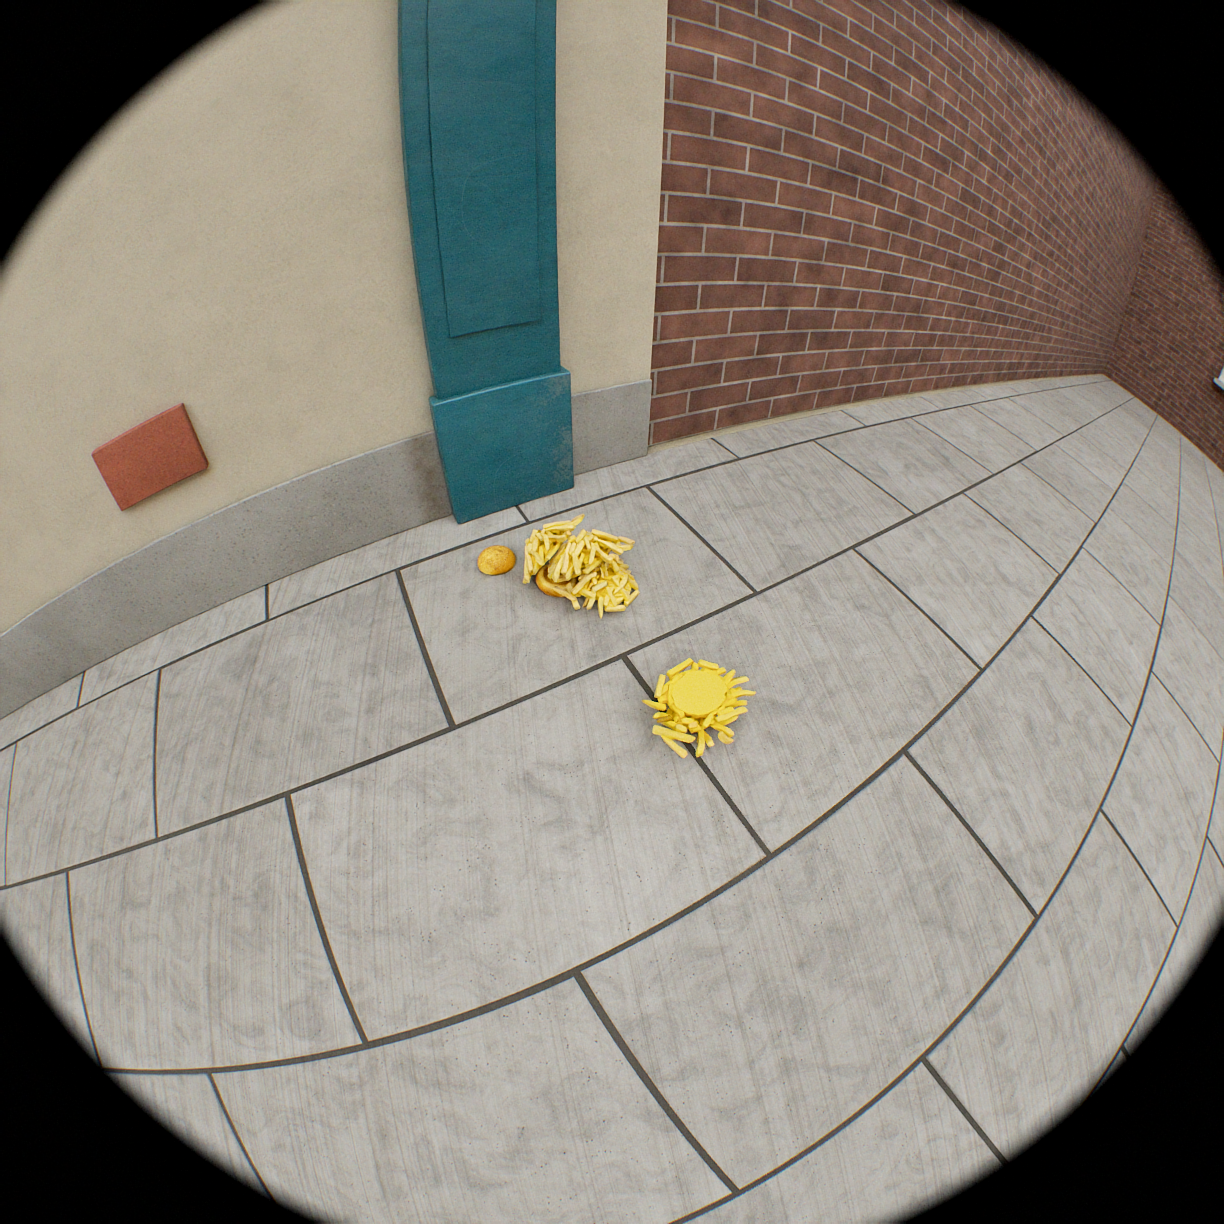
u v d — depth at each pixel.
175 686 0.745
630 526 1.075
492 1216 0.233
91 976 0.313
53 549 0.563
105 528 0.633
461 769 0.690
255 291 0.572
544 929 0.536
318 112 0.407
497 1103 0.365
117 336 0.456
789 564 1.002
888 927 0.513
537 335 0.870
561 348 0.960
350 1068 0.368
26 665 0.603
